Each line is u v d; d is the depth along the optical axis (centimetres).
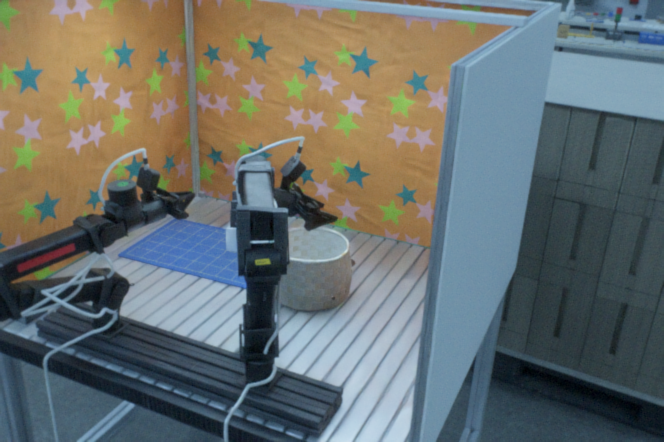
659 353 245.6
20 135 167.2
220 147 231.1
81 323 158.7
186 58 221.5
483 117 109.1
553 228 249.4
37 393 263.3
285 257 116.3
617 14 606.1
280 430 134.7
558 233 249.1
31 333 161.2
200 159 236.7
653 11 1079.1
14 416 177.1
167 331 157.1
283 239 116.0
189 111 228.7
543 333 266.4
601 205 237.9
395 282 190.6
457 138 97.1
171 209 156.3
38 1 163.7
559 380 280.5
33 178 173.7
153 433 245.9
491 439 250.2
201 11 214.9
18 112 165.2
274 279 118.3
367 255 205.2
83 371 150.2
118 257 197.8
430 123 196.0
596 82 262.6
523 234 256.3
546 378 281.4
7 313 132.5
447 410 138.9
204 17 215.2
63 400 260.2
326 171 216.7
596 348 257.4
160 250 201.9
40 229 179.5
